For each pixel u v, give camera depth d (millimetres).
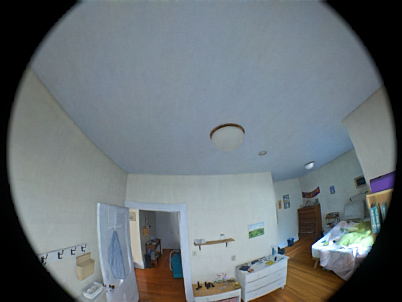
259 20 291
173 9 260
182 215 1977
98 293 384
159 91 687
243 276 1254
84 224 745
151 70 542
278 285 1051
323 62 379
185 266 1534
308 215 2999
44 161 405
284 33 317
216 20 319
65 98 492
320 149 1662
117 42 337
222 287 1199
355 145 677
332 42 245
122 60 438
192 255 1670
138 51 419
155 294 1237
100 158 1268
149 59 478
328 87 532
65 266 308
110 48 351
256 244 1842
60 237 395
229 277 1483
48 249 248
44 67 228
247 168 2204
